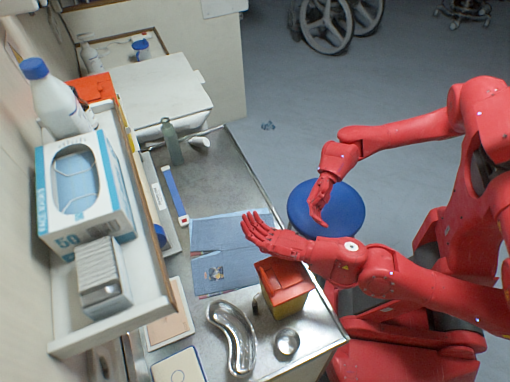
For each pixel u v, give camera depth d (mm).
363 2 3813
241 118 2605
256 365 808
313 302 899
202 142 1217
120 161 690
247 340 842
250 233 753
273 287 768
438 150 2356
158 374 760
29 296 457
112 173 555
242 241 1010
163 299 490
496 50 3138
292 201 1463
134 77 1406
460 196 729
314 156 2345
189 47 2033
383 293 711
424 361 1190
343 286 737
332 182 1022
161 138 1322
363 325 1182
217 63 2185
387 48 3199
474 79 743
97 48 1728
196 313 888
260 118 2607
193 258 987
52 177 583
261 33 3424
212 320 861
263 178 2230
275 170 2272
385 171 2247
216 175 1184
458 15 3460
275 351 826
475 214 653
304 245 758
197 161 1227
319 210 1021
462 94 746
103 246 508
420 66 3001
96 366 560
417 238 999
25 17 985
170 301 486
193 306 899
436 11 3501
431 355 1201
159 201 1099
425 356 1200
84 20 1710
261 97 2770
